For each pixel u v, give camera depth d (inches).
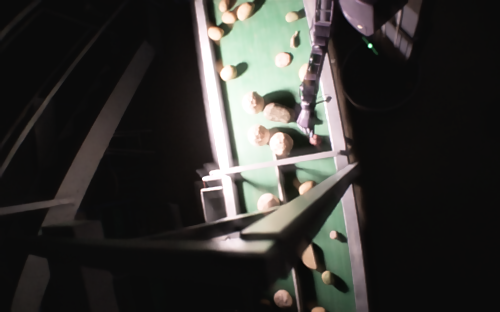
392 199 71.57
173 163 111.56
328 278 47.71
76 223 15.38
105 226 122.25
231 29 57.53
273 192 54.36
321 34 39.25
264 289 6.88
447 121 63.82
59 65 95.87
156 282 100.79
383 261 73.14
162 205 107.59
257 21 54.33
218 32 56.57
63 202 64.16
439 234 65.67
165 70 111.60
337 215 48.23
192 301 110.27
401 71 54.37
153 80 115.45
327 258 49.43
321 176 49.38
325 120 48.55
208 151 102.19
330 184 18.51
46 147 94.40
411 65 52.28
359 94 65.93
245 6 52.68
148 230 118.05
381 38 49.46
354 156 76.23
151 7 108.16
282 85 52.35
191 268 8.09
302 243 9.65
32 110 100.16
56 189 79.24
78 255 11.63
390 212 71.93
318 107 49.07
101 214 121.62
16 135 141.19
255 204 56.56
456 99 62.38
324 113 48.58
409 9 31.01
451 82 62.70
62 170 76.41
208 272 7.77
